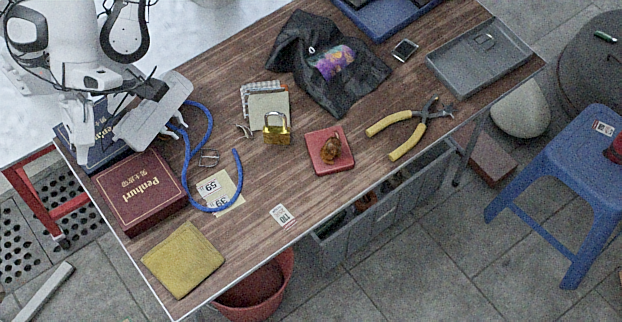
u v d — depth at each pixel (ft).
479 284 7.446
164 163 5.213
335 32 6.016
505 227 7.763
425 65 5.908
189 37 6.695
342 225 7.720
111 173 5.170
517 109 8.182
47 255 7.671
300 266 7.531
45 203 7.872
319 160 5.395
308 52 5.764
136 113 5.116
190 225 5.165
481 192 7.969
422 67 5.898
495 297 7.378
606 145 6.575
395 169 5.426
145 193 5.093
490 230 7.745
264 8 6.872
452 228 7.754
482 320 7.260
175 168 5.421
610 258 7.596
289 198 5.304
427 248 7.638
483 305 7.337
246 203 5.281
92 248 7.616
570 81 8.228
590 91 7.965
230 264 5.048
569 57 8.278
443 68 5.878
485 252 7.620
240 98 5.736
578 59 8.068
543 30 9.101
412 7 6.194
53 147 6.224
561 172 6.477
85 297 7.352
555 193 7.969
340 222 7.737
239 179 5.346
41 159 8.137
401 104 5.718
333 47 5.831
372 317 7.268
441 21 6.137
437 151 7.507
